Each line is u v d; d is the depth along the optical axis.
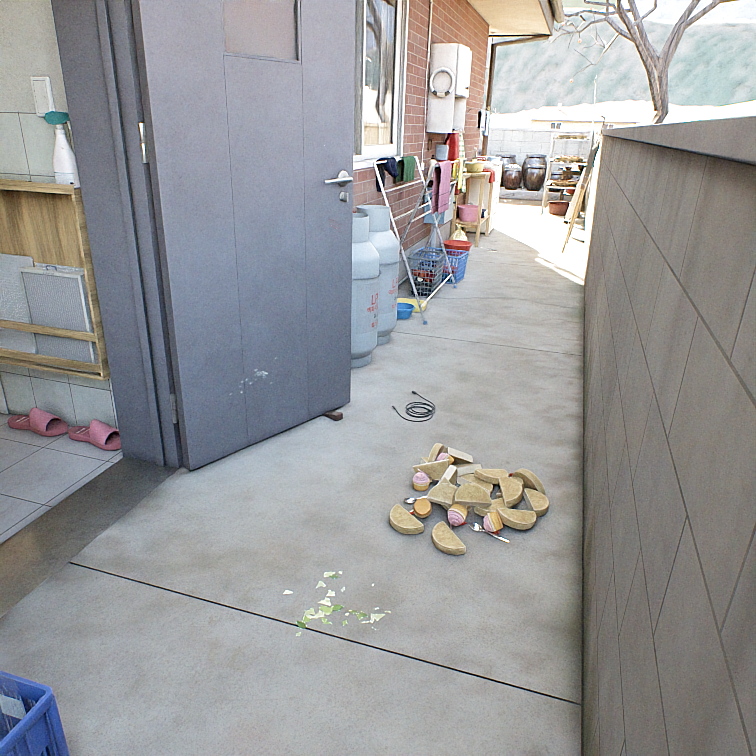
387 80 4.048
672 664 0.682
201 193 1.914
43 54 1.926
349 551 1.826
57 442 2.384
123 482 2.127
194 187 1.890
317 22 2.060
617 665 1.012
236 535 1.881
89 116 1.805
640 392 1.206
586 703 1.301
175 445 2.188
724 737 0.496
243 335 2.201
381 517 1.989
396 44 4.070
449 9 5.155
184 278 1.954
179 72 1.753
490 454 2.393
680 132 1.119
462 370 3.211
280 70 2.004
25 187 2.001
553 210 9.179
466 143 6.806
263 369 2.320
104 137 1.815
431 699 1.363
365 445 2.432
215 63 1.827
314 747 1.250
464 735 1.284
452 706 1.348
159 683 1.381
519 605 1.639
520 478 2.157
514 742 1.273
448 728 1.298
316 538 1.879
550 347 3.591
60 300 2.160
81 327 2.186
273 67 1.981
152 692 1.359
